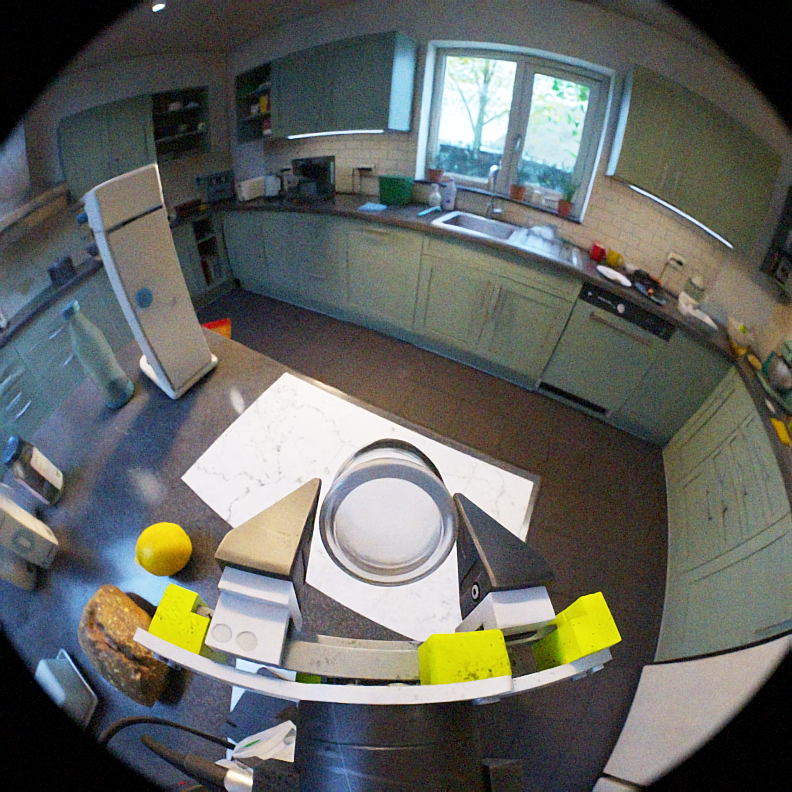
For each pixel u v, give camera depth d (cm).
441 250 153.7
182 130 142.6
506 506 41.9
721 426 97.7
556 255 131.3
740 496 67.0
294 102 138.2
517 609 7.5
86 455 37.5
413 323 195.9
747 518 57.6
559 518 128.3
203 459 42.8
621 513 128.0
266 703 18.2
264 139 167.2
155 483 37.9
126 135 98.8
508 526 39.6
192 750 9.9
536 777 34.7
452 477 45.2
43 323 94.1
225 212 200.8
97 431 42.0
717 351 98.5
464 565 10.6
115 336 158.7
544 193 162.7
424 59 113.0
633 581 99.5
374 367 195.9
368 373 191.5
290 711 17.1
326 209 162.7
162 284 38.6
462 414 173.0
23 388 86.5
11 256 64.5
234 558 7.2
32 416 96.5
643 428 161.4
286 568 7.4
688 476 113.8
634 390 145.5
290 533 9.0
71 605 17.4
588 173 136.2
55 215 90.1
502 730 57.3
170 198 189.1
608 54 62.8
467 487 44.0
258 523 9.1
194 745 10.7
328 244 183.6
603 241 149.0
